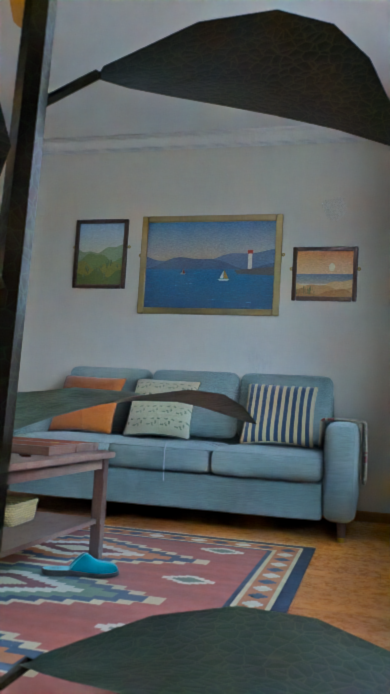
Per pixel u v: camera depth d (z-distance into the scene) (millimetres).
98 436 3906
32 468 2107
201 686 159
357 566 2884
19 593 2168
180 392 254
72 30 3496
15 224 216
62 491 3769
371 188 4406
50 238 4956
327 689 170
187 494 3588
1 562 2571
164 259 4701
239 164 4648
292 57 258
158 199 4773
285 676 174
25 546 2176
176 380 4334
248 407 4033
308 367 4393
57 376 4832
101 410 4193
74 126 4698
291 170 4552
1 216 219
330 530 3785
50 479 3794
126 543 3069
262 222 4552
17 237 216
